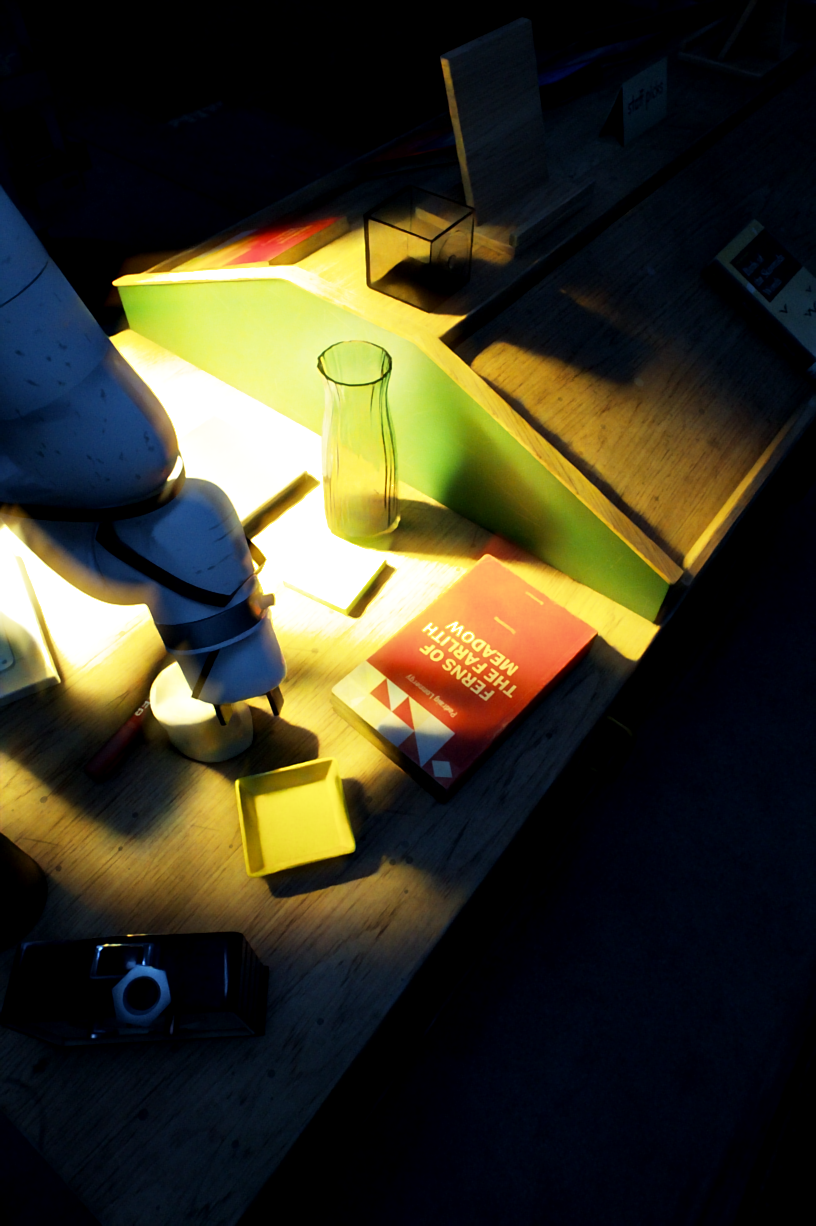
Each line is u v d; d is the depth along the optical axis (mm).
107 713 708
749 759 1607
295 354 855
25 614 750
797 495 1219
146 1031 549
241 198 2877
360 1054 570
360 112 3331
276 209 1136
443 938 619
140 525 495
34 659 721
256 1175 514
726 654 1758
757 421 909
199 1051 554
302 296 784
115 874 624
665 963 1371
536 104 874
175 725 625
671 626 992
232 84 3455
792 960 1381
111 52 3619
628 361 865
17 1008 468
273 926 605
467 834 653
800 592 1870
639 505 799
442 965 848
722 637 1785
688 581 748
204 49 3677
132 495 461
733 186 1054
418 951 598
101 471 437
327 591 782
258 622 546
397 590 800
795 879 1465
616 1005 1329
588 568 790
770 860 1485
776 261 985
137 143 3105
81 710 709
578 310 863
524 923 1402
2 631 732
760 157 1103
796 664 1748
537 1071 1268
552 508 764
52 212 2260
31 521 476
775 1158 1208
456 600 747
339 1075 550
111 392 423
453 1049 1283
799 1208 1172
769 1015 1328
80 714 706
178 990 476
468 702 683
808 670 1740
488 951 1373
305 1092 542
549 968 1360
